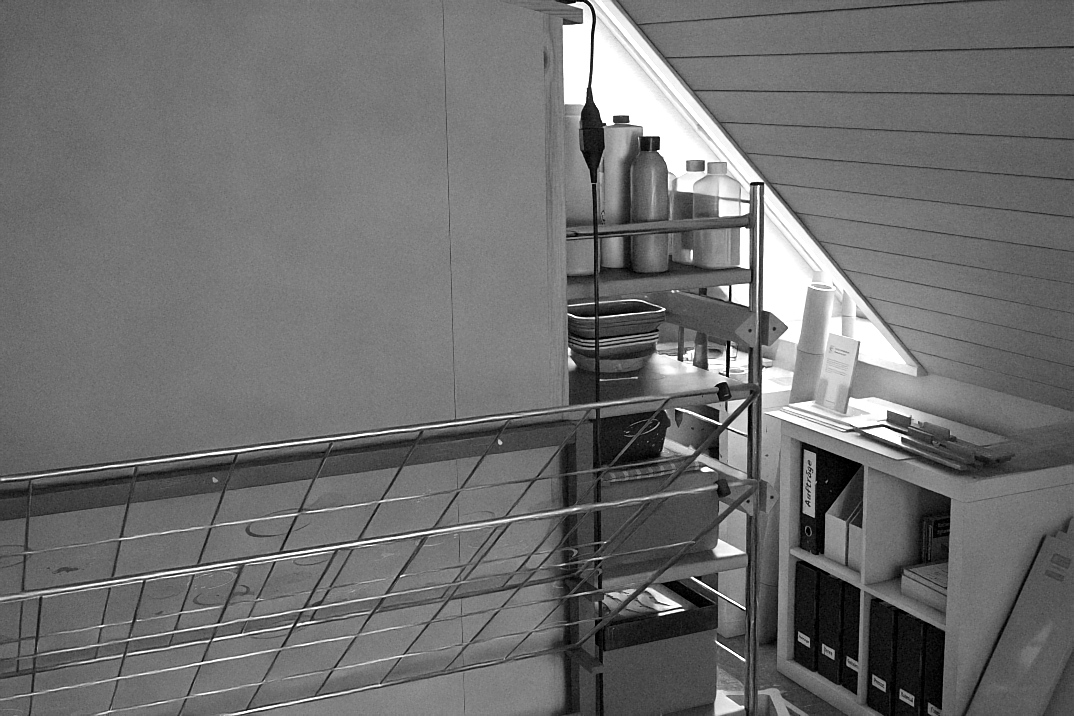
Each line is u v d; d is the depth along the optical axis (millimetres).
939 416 4152
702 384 2486
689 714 2581
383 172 2066
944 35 2663
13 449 1915
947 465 3570
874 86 3009
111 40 1879
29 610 1959
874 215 3542
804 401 4274
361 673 2187
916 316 3888
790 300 4925
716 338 5228
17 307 1886
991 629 3597
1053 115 2626
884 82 2965
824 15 2912
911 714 3799
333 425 2100
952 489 3522
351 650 2173
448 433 2180
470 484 2210
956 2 2551
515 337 2199
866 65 2959
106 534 1987
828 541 4106
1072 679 3390
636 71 4530
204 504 2038
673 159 4639
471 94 2103
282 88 1985
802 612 4209
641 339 2612
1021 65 2567
